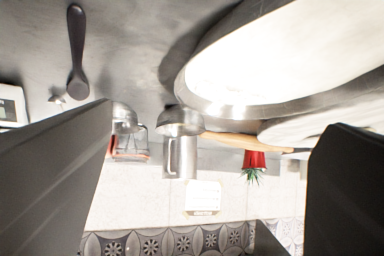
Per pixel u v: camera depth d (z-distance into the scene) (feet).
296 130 1.196
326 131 0.172
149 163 2.373
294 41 0.582
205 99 0.978
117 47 0.688
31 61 0.769
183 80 0.788
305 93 0.847
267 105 0.979
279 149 1.898
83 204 0.209
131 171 2.423
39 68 0.821
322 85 0.783
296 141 1.475
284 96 0.890
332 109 0.890
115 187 2.361
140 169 2.463
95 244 2.305
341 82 0.749
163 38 0.634
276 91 0.860
